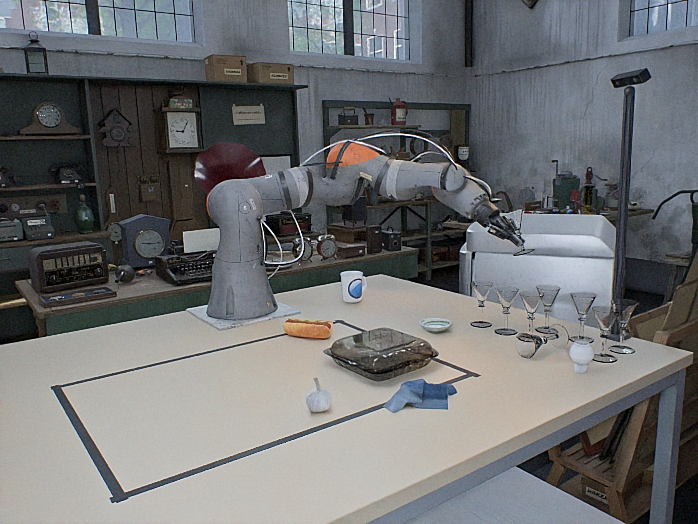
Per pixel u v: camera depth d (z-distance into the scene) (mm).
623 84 1493
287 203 1946
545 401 1226
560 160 5677
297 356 1544
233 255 1857
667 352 1483
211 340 1699
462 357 1498
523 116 5954
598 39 5190
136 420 1198
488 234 2511
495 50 6121
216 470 999
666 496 1534
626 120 1494
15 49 3916
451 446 1055
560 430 1187
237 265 1868
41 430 1164
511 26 5918
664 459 1525
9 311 4086
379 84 5765
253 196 1842
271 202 1960
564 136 5604
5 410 1263
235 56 4582
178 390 1345
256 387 1349
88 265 2652
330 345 1623
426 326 1691
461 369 1417
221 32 4746
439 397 1253
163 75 4521
